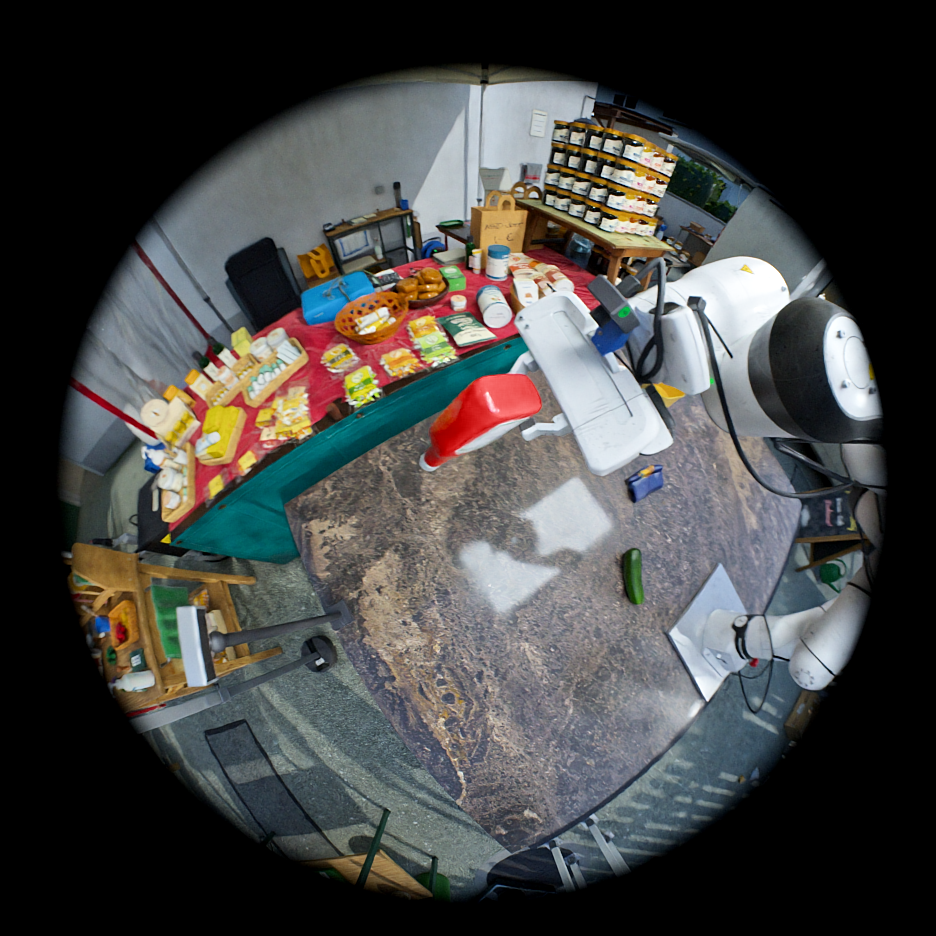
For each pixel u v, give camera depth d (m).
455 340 0.797
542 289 0.810
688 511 0.650
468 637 0.536
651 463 0.703
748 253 1.130
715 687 0.441
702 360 0.128
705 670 0.465
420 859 0.616
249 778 0.716
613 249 0.698
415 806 0.795
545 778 0.397
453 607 0.560
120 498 1.326
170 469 0.539
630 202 0.559
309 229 1.473
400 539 0.613
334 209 1.437
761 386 0.107
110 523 1.221
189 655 0.148
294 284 1.680
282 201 1.121
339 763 0.871
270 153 0.728
